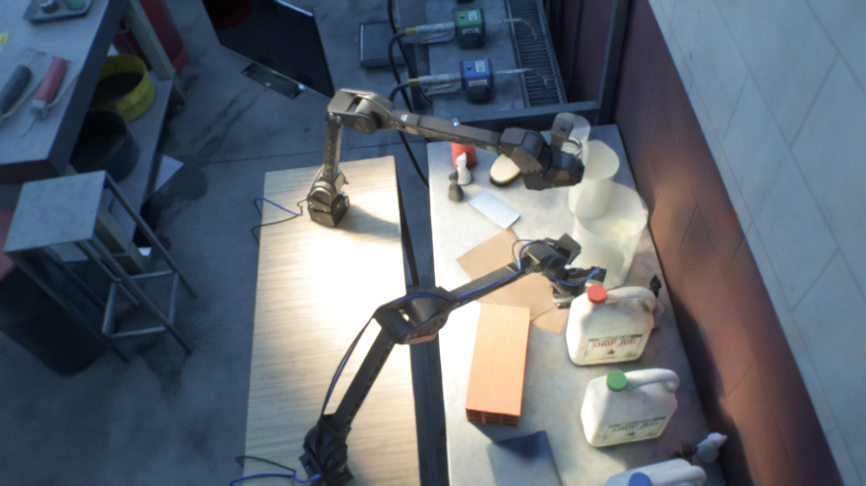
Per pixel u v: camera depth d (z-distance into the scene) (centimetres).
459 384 170.7
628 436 153.3
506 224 197.6
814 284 106.2
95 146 335.6
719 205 142.1
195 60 401.8
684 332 173.4
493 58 246.7
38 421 272.2
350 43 398.0
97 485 254.5
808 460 113.3
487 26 257.9
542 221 198.4
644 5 180.2
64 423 270.7
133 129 341.2
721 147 138.1
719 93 136.3
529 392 167.8
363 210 205.6
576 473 155.2
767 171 118.7
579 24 215.6
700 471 128.0
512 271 153.3
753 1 117.4
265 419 168.7
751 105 122.4
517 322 169.5
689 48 150.5
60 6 291.9
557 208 200.7
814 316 107.1
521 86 240.3
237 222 324.8
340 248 197.9
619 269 186.4
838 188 96.9
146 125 342.1
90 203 223.1
